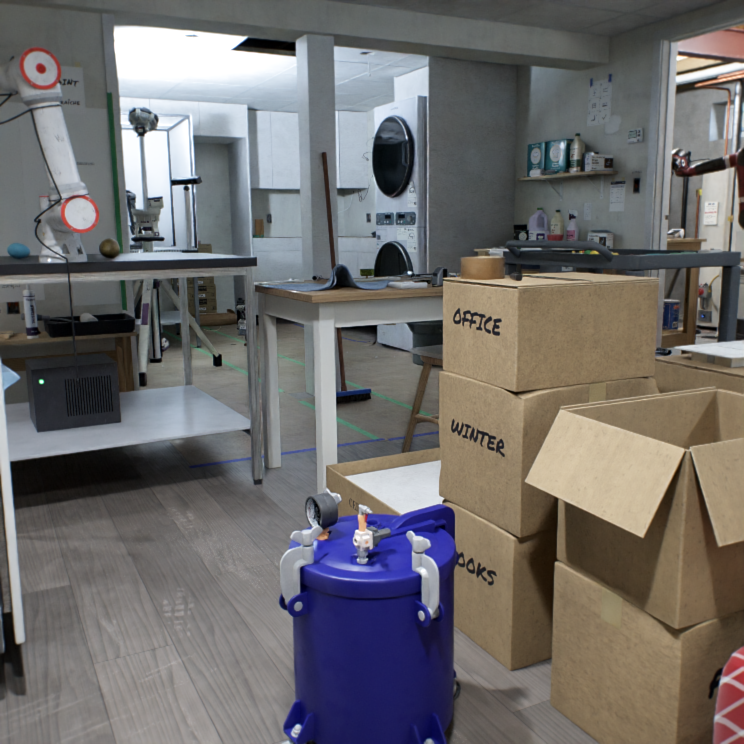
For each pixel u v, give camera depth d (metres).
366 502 2.278
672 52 4.651
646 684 1.337
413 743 1.344
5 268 2.435
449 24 4.465
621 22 4.651
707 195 6.986
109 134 3.819
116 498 2.838
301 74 4.262
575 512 1.468
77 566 2.265
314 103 4.228
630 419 1.556
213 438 3.636
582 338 1.653
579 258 2.364
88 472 3.149
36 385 2.859
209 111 7.308
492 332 1.657
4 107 3.602
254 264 2.817
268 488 2.926
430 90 5.541
